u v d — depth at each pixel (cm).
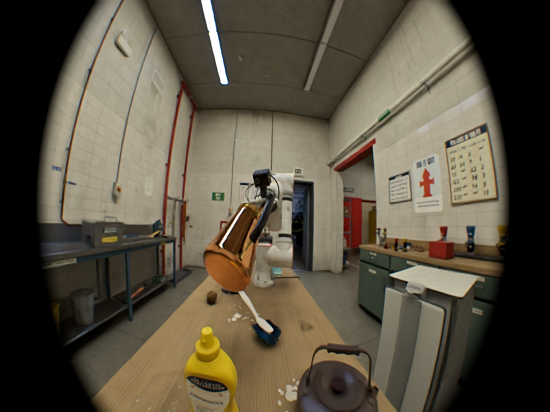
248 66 292.4
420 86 131.9
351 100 318.4
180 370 28.3
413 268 80.4
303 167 440.4
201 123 419.6
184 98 323.6
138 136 188.5
